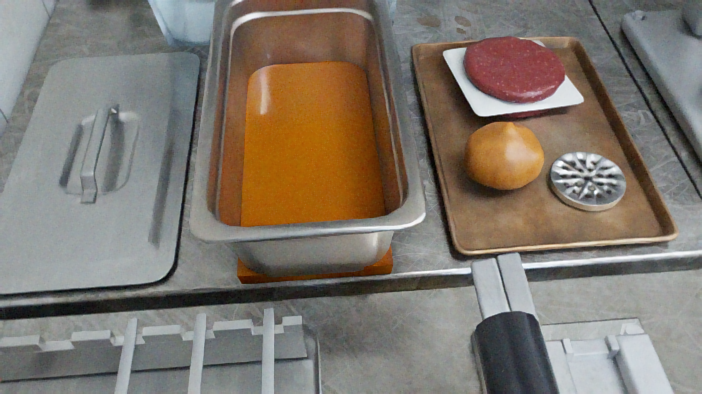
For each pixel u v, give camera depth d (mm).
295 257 501
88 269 542
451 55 708
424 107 661
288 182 590
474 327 509
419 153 637
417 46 729
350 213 564
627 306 520
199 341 452
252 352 477
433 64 727
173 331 449
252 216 564
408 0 816
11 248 557
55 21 798
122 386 431
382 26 610
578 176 599
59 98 687
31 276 539
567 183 597
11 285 535
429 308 521
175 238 565
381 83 591
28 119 679
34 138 651
